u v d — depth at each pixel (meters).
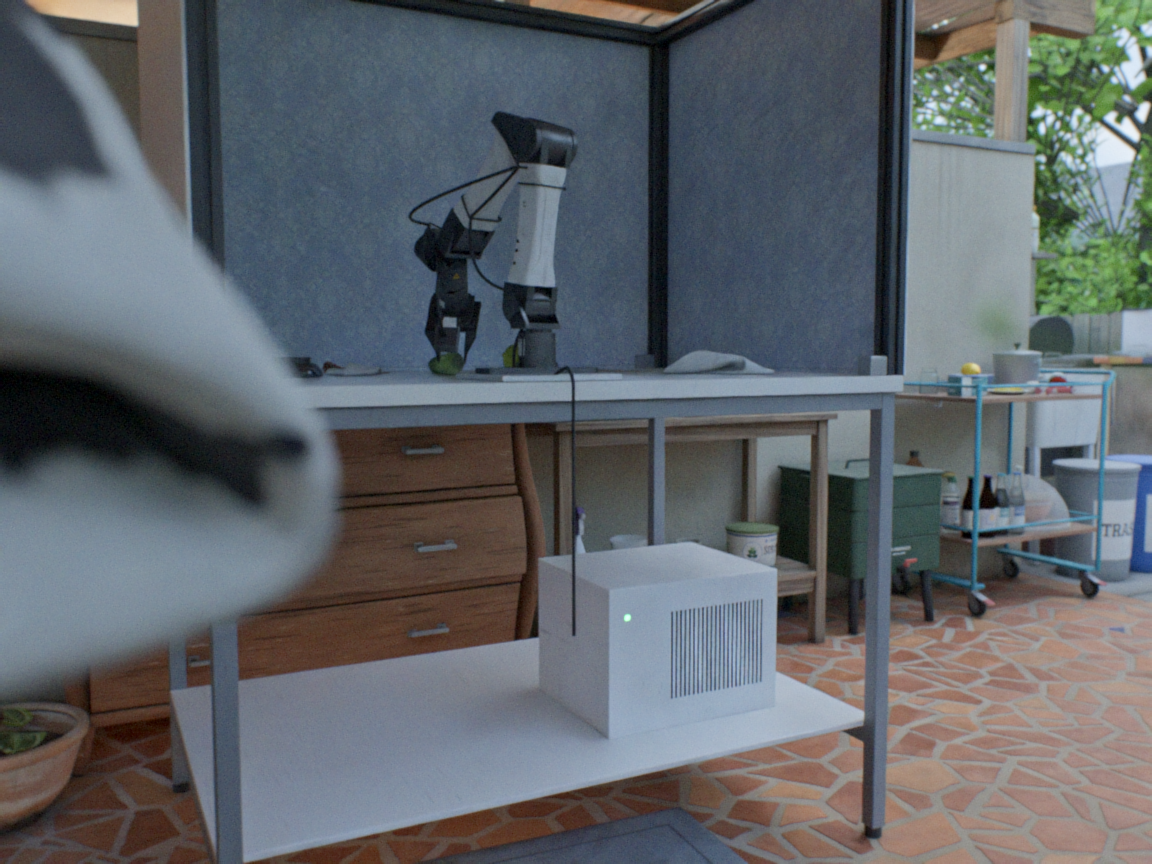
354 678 2.197
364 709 2.008
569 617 1.982
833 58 2.015
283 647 2.385
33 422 0.247
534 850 1.885
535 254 1.623
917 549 3.403
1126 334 6.322
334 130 2.236
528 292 1.623
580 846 1.900
